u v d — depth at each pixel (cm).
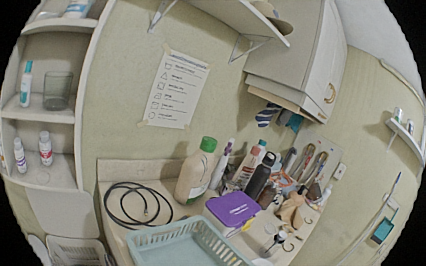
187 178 58.6
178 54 54.0
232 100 80.8
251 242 52.5
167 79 56.1
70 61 31.5
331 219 97.0
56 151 37.7
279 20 42.9
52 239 33.8
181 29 50.1
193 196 62.0
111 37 37.5
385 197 59.2
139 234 32.1
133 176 62.2
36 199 29.9
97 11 29.3
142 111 55.8
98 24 21.7
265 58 66.8
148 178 67.5
